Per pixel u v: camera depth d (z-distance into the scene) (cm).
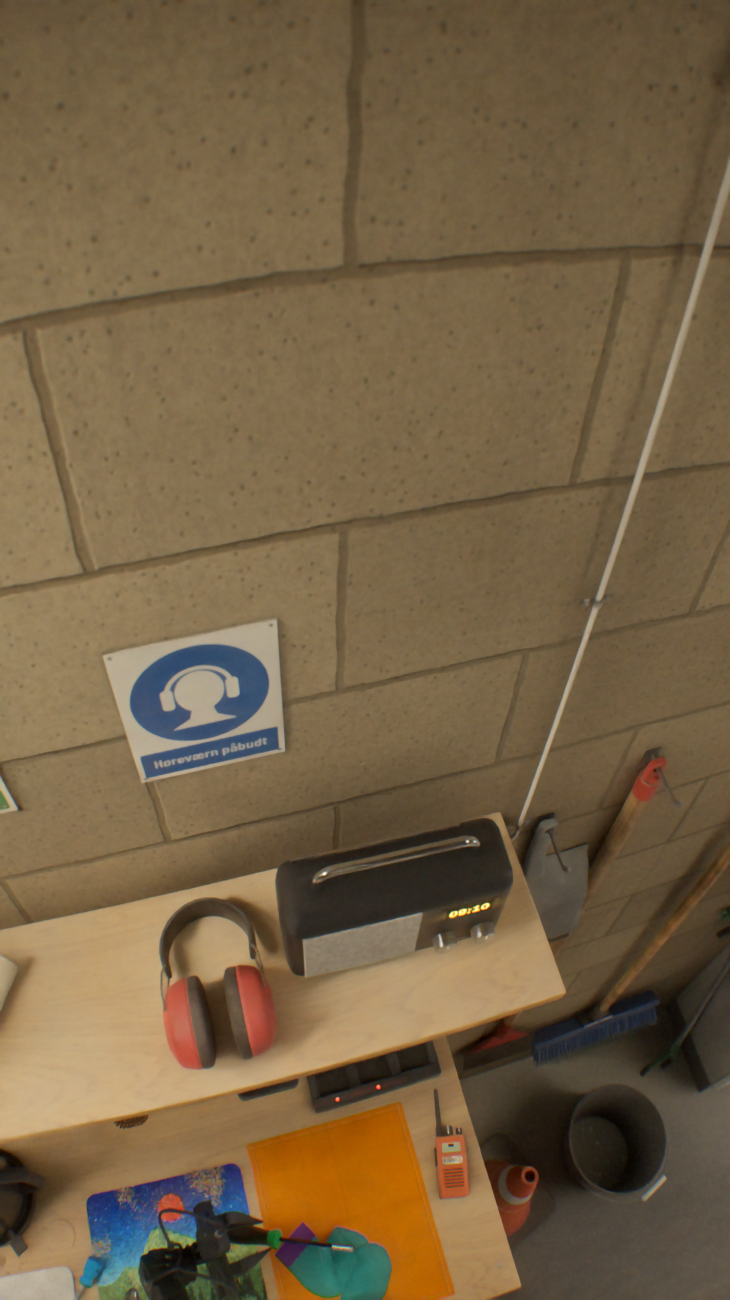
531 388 60.5
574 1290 212.4
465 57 41.5
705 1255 217.4
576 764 107.8
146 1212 145.2
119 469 55.6
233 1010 86.4
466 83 42.6
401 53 40.5
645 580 82.3
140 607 65.6
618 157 48.2
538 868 124.1
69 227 42.5
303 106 41.4
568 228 51.3
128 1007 93.6
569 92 44.3
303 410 56.5
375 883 87.8
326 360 54.1
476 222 49.4
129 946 97.9
